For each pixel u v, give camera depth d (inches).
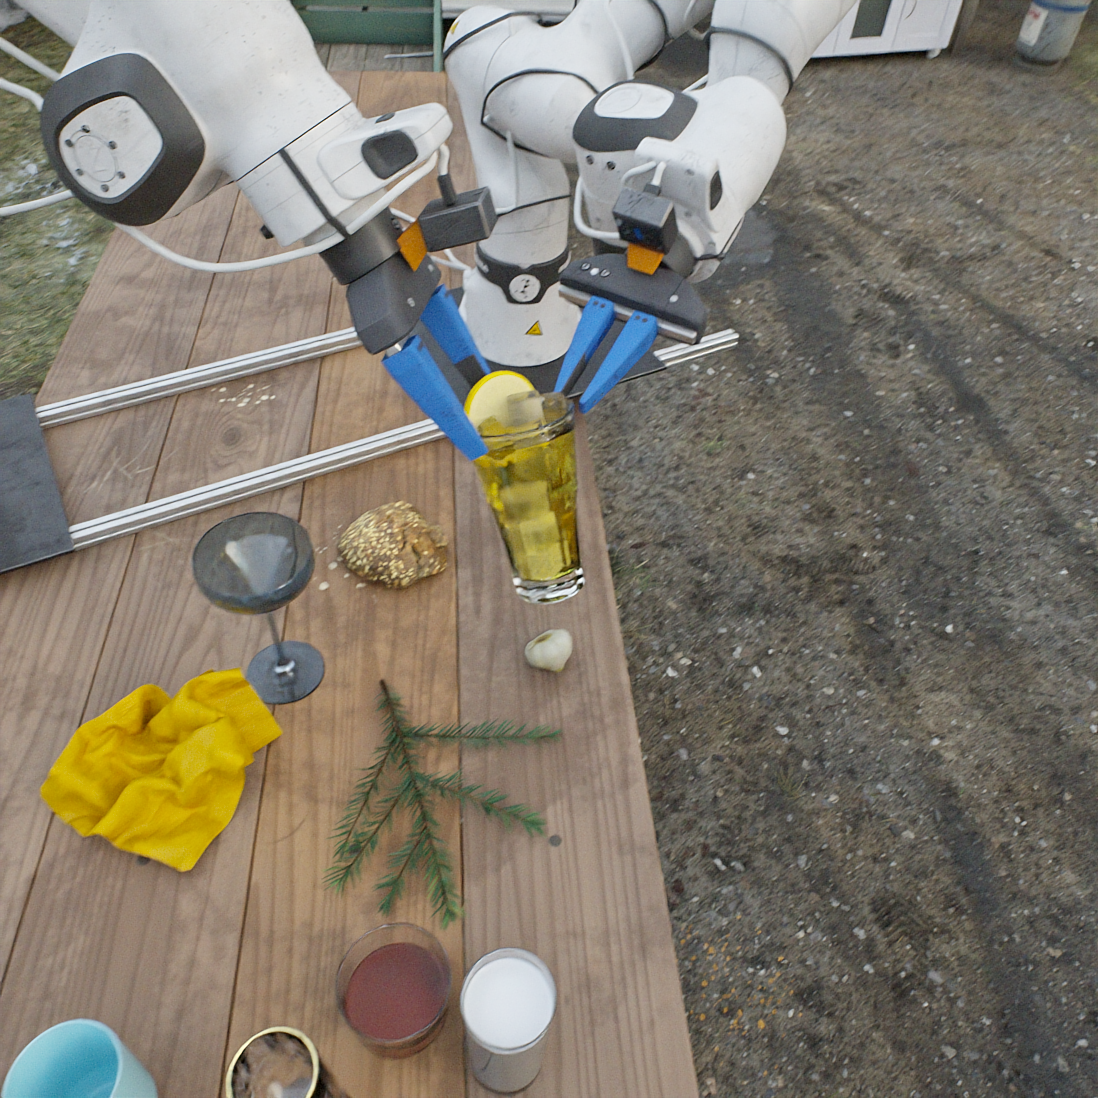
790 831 64.99
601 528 42.32
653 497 87.27
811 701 72.46
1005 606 79.98
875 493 88.98
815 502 87.77
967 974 58.90
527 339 47.82
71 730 34.13
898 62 166.22
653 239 27.58
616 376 28.52
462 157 67.00
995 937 60.58
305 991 28.40
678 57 163.25
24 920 29.47
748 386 99.55
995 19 184.44
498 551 41.09
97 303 52.64
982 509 88.11
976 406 98.91
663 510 86.15
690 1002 57.05
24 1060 23.44
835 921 60.83
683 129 30.89
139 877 30.56
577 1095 26.82
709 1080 54.18
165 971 28.62
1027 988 58.48
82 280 107.77
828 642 76.48
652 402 96.97
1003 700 73.31
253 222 59.49
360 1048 27.40
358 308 22.98
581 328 28.98
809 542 84.16
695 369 101.21
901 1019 56.91
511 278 45.41
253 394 47.75
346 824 31.49
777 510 86.81
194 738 31.54
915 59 167.60
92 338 50.39
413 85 75.35
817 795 66.98
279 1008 28.04
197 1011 27.89
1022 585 81.72
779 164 136.24
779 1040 55.81
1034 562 83.69
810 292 112.85
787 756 69.05
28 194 120.74
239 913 29.91
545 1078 27.08
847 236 122.60
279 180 21.60
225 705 33.49
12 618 37.46
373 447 44.24
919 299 112.84
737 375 100.80
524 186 42.75
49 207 118.72
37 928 29.32
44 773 32.92
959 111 152.42
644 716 70.87
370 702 35.50
